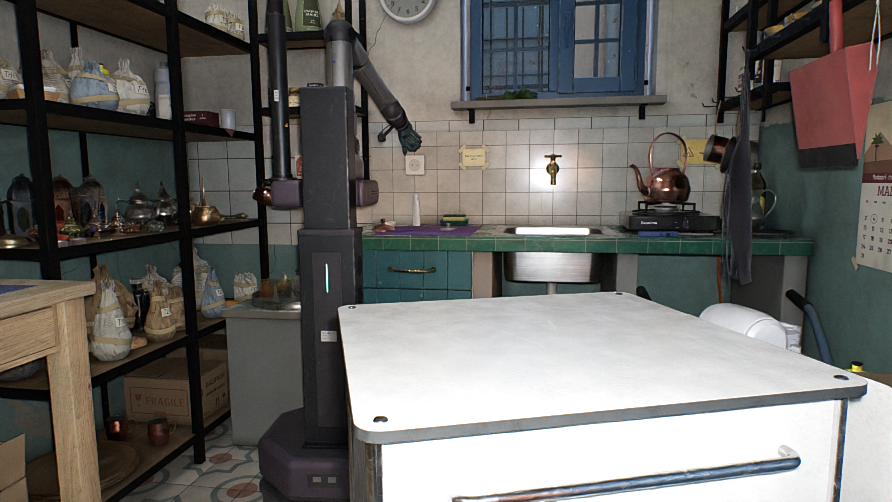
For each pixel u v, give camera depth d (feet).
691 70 7.575
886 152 4.722
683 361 1.855
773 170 7.043
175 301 7.014
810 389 1.602
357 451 2.295
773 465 1.582
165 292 7.435
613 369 1.782
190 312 6.872
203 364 7.795
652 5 7.989
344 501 5.441
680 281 7.935
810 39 4.752
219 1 8.549
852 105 3.467
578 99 7.596
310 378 5.641
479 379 1.702
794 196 6.446
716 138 6.840
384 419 1.409
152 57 8.095
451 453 1.473
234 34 7.949
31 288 4.221
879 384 1.913
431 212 8.367
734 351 1.958
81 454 4.484
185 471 6.940
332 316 5.539
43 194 4.811
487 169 8.151
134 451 6.380
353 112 5.605
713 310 2.410
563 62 8.014
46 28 6.366
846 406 1.685
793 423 1.682
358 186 5.516
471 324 2.350
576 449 1.545
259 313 7.279
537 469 1.529
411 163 8.293
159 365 7.761
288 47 8.314
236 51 8.253
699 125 7.643
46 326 4.219
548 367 1.806
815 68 3.821
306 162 5.424
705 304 7.917
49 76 5.733
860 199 5.097
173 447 6.706
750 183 5.335
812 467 1.717
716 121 6.906
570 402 1.521
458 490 1.452
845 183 5.366
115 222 6.115
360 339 2.140
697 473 1.536
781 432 1.677
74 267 6.796
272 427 6.195
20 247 5.143
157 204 7.172
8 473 4.260
